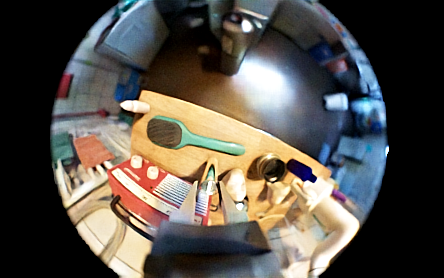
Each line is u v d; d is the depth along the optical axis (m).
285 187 0.173
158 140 0.171
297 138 1.023
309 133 1.010
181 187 0.180
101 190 0.134
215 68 0.899
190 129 0.194
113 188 0.095
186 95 0.952
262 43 0.807
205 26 0.755
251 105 0.968
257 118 0.990
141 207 0.097
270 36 0.764
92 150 0.152
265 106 0.967
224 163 0.206
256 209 0.233
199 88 0.940
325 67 0.731
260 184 0.216
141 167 0.165
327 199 0.124
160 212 0.102
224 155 0.203
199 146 0.200
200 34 0.791
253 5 0.179
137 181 0.127
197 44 0.829
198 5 0.561
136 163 0.151
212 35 0.798
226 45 0.473
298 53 0.788
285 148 0.200
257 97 0.951
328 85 0.842
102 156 0.179
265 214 0.240
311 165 0.210
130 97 0.843
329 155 1.076
